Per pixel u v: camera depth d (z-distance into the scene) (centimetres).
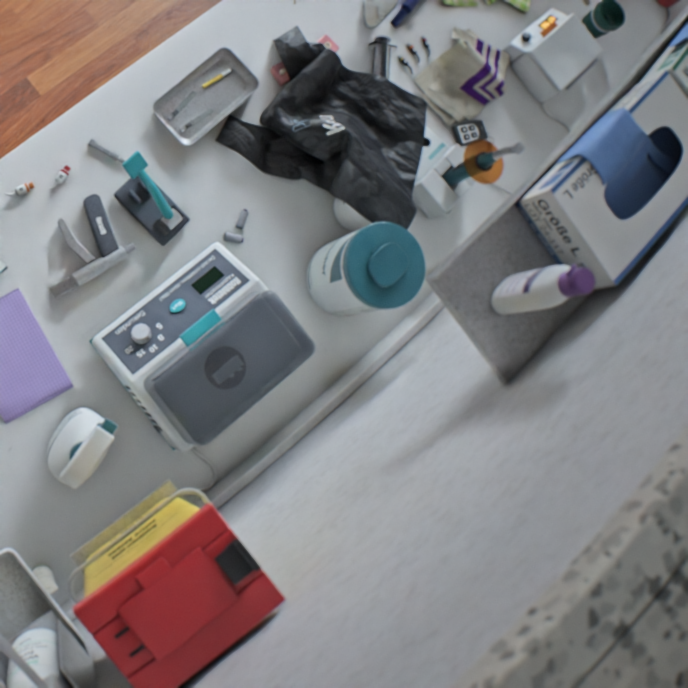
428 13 124.4
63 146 118.4
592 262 66.7
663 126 71.8
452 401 76.4
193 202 116.6
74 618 97.3
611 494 42.7
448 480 62.0
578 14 125.0
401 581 53.2
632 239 66.1
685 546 32.7
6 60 217.6
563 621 32.1
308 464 92.2
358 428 90.7
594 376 57.3
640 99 69.5
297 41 117.7
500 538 48.4
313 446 96.9
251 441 108.6
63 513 106.2
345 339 111.9
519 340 70.3
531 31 119.1
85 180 117.3
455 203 116.8
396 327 111.6
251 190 117.1
